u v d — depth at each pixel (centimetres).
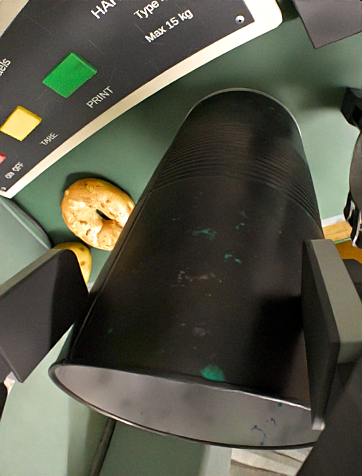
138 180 27.1
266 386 5.3
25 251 38.1
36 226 34.1
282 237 8.7
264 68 17.9
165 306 6.7
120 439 37.4
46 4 10.7
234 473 58.3
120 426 39.3
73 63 14.1
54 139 20.3
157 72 15.8
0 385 5.7
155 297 7.0
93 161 26.6
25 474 27.2
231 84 19.2
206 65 18.6
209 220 8.7
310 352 5.2
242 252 7.8
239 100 17.1
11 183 24.9
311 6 11.7
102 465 35.3
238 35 13.7
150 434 35.9
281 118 16.6
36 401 32.6
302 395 5.5
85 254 33.9
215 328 6.1
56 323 7.7
